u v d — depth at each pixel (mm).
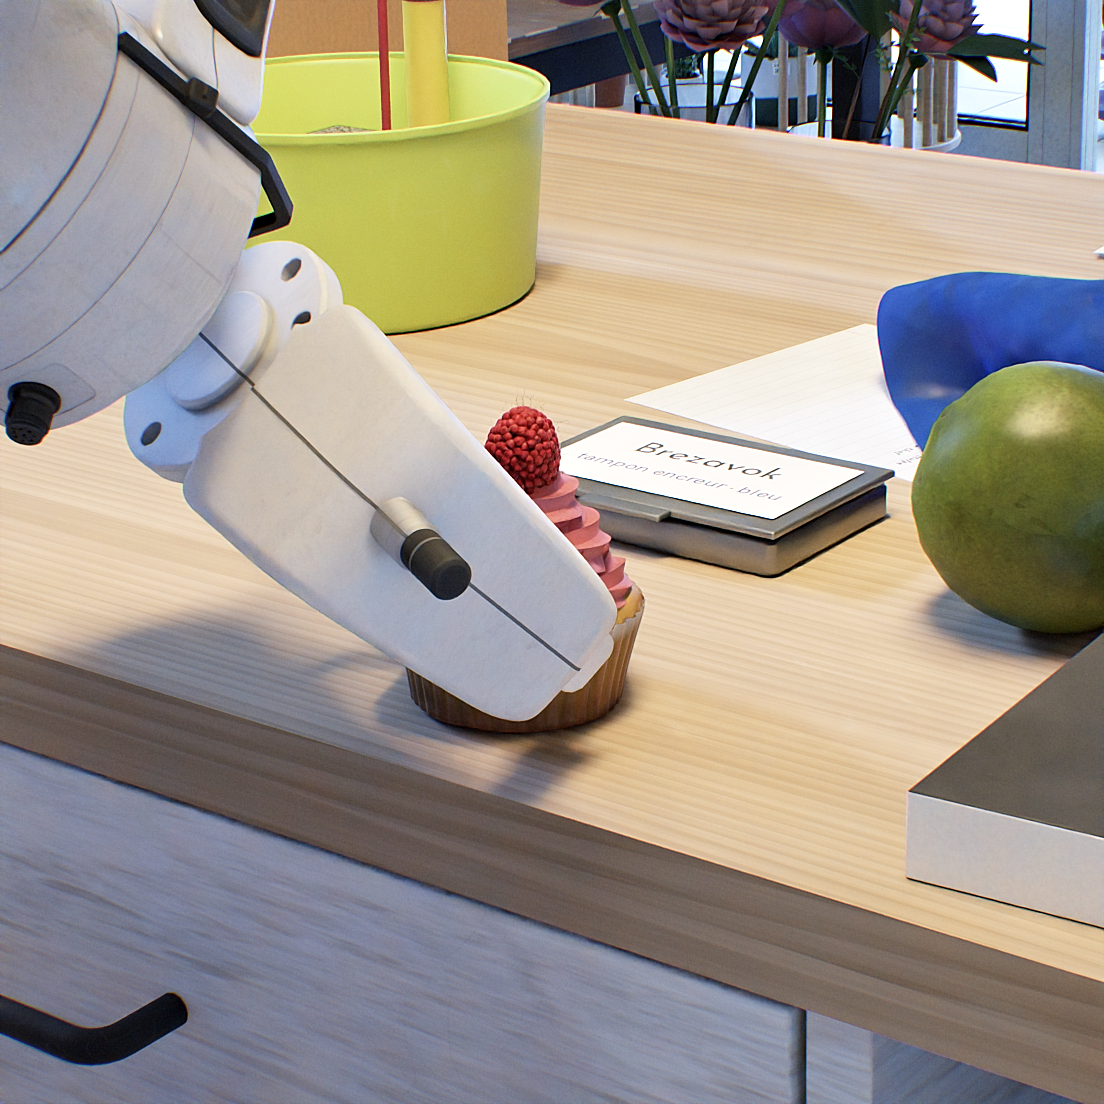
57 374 614
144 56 606
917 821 645
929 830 644
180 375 674
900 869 656
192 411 668
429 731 736
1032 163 5212
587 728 735
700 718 739
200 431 662
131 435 679
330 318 638
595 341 1064
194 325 617
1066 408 752
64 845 814
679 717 740
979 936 625
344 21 1377
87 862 809
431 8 1136
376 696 759
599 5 2855
